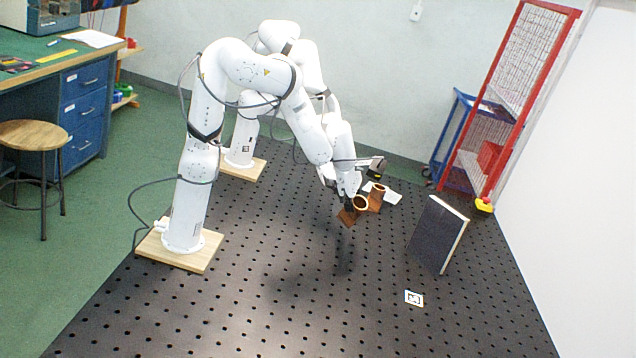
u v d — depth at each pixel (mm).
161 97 4516
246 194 1826
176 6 4317
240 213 1696
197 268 1351
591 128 1717
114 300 1183
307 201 1914
